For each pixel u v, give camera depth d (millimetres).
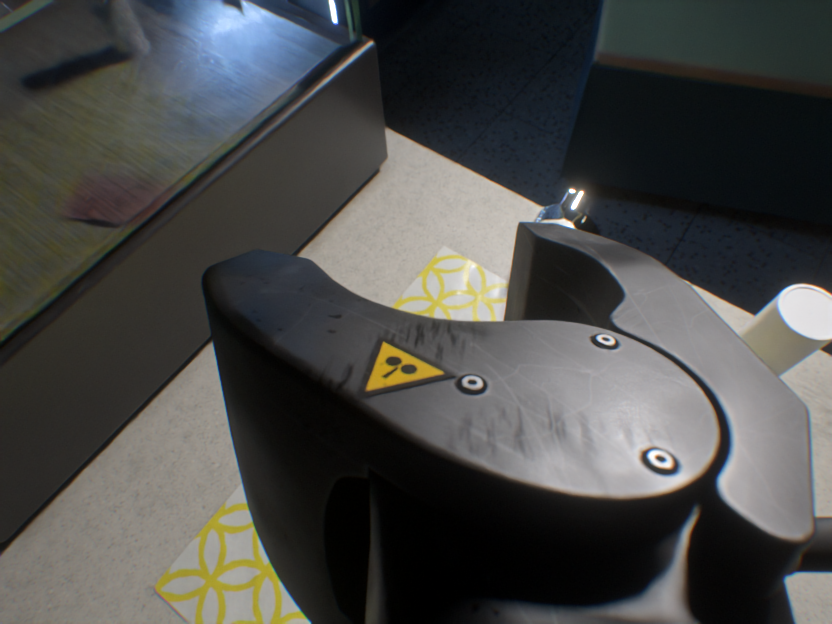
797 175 1567
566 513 69
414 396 82
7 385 377
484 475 70
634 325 102
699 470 72
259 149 463
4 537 449
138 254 413
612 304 120
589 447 74
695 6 1471
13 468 419
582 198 496
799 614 426
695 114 1484
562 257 142
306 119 493
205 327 528
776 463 73
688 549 74
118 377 464
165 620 435
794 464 73
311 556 113
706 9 1463
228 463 495
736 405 83
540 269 152
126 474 493
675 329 102
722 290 1660
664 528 73
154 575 452
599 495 67
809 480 71
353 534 113
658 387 86
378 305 104
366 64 524
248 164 461
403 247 607
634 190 1859
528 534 73
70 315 390
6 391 379
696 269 1699
